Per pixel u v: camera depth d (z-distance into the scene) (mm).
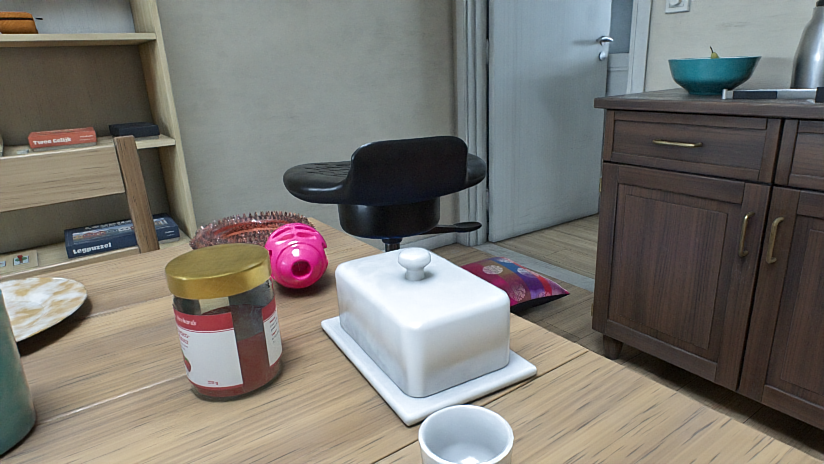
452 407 288
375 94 2493
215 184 2161
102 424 372
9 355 346
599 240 1654
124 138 924
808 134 1152
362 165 1184
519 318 495
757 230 1272
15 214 1782
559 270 2539
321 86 2328
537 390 387
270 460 330
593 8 2945
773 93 1214
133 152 935
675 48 1783
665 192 1450
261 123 2213
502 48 2661
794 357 1267
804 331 1237
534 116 2893
